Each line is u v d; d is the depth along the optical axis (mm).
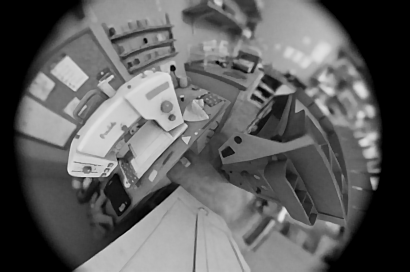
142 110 151
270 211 460
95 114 91
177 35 253
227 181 801
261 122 632
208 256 134
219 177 934
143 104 144
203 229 322
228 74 421
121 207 195
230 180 705
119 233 186
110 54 121
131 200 231
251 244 274
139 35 142
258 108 1425
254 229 403
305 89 467
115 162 158
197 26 248
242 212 697
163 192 852
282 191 102
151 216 215
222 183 898
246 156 261
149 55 249
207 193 851
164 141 281
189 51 411
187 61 483
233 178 576
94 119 83
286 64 562
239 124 1272
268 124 428
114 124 118
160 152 307
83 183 148
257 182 275
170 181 892
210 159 1039
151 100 155
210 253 153
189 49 395
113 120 112
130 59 210
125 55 162
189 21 195
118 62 176
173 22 166
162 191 858
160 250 100
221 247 212
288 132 108
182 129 348
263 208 611
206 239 242
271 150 145
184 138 356
